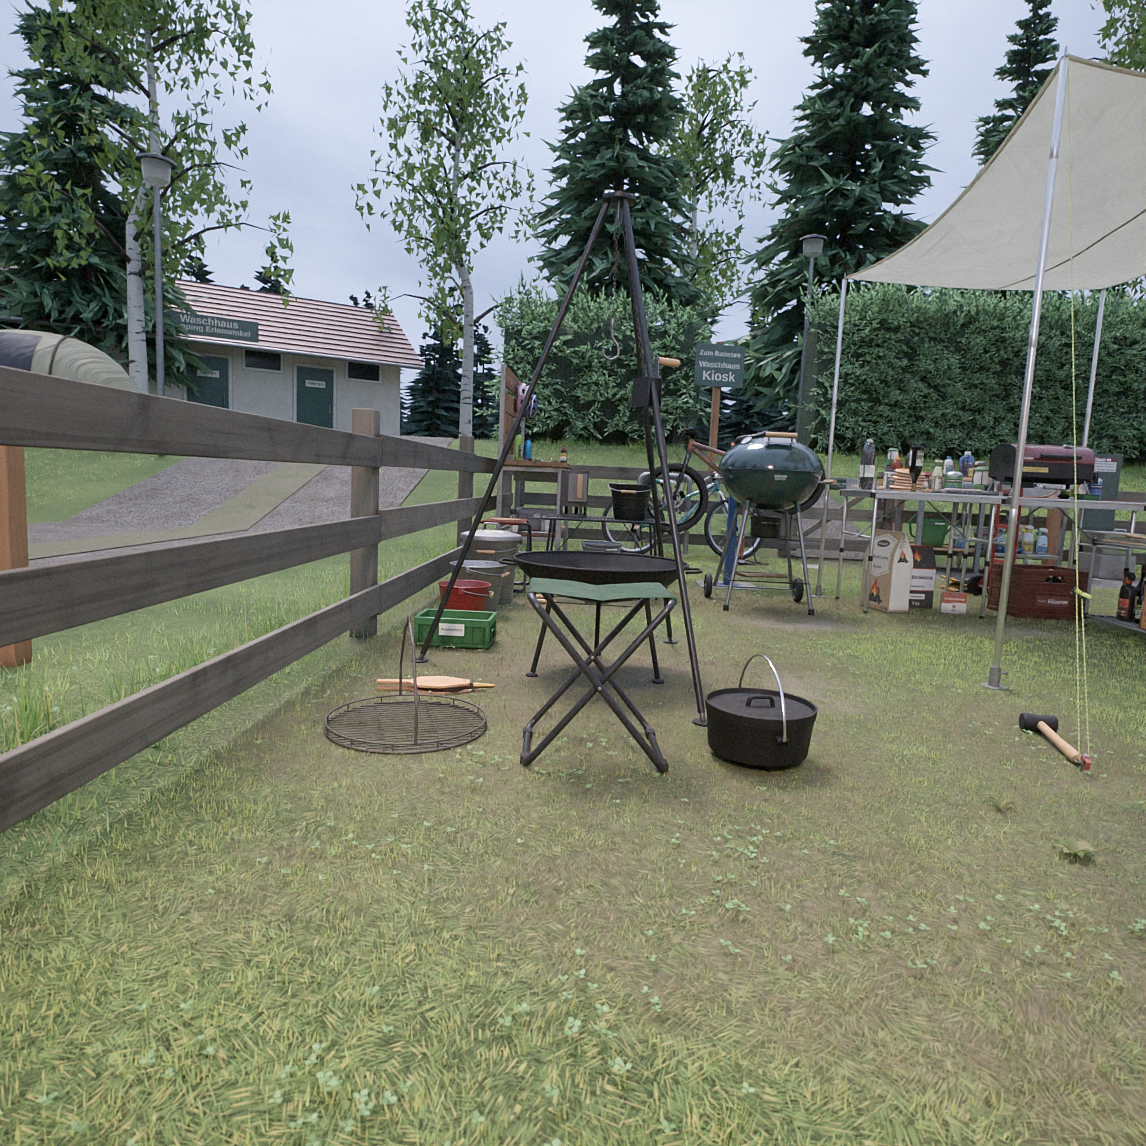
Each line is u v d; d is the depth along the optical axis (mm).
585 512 4622
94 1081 839
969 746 2109
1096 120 2777
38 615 1227
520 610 3921
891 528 7575
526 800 1620
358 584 3088
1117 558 6994
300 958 1065
